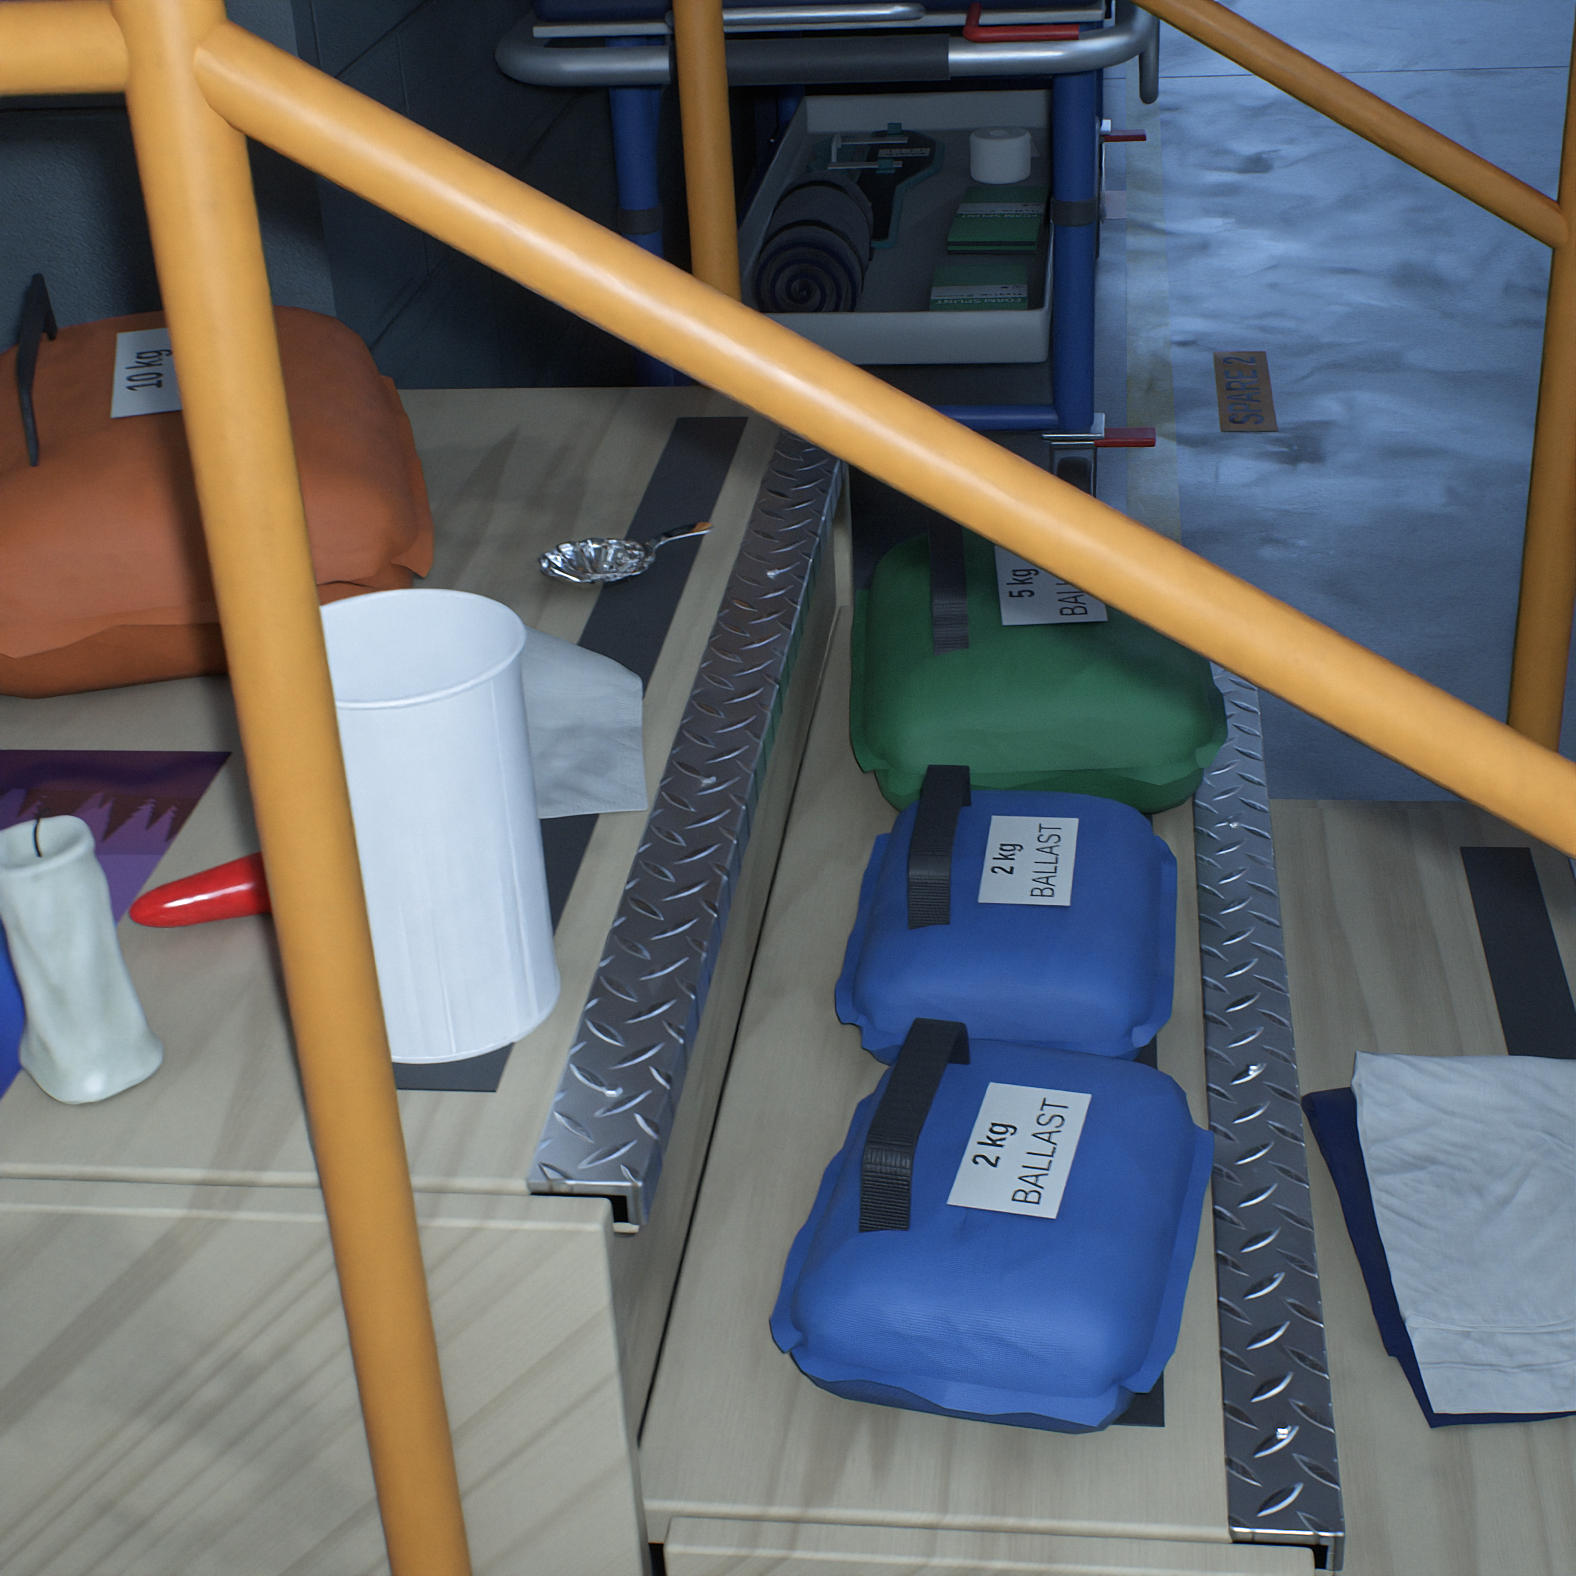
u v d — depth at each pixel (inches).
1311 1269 45.74
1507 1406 51.35
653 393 70.23
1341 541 108.13
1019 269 113.48
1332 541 108.19
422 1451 39.45
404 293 86.06
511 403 70.13
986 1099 46.10
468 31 94.19
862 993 51.46
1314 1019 64.61
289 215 77.12
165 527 53.27
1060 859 53.63
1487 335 130.73
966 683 59.92
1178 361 129.75
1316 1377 43.23
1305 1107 60.66
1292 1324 44.46
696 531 59.40
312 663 32.98
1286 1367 43.49
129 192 77.38
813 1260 43.36
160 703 54.25
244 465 31.37
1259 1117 49.89
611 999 42.81
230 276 30.27
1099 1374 41.29
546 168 107.32
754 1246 47.31
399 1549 40.50
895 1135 43.15
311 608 32.77
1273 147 166.14
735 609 56.79
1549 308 67.15
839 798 62.63
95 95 76.00
